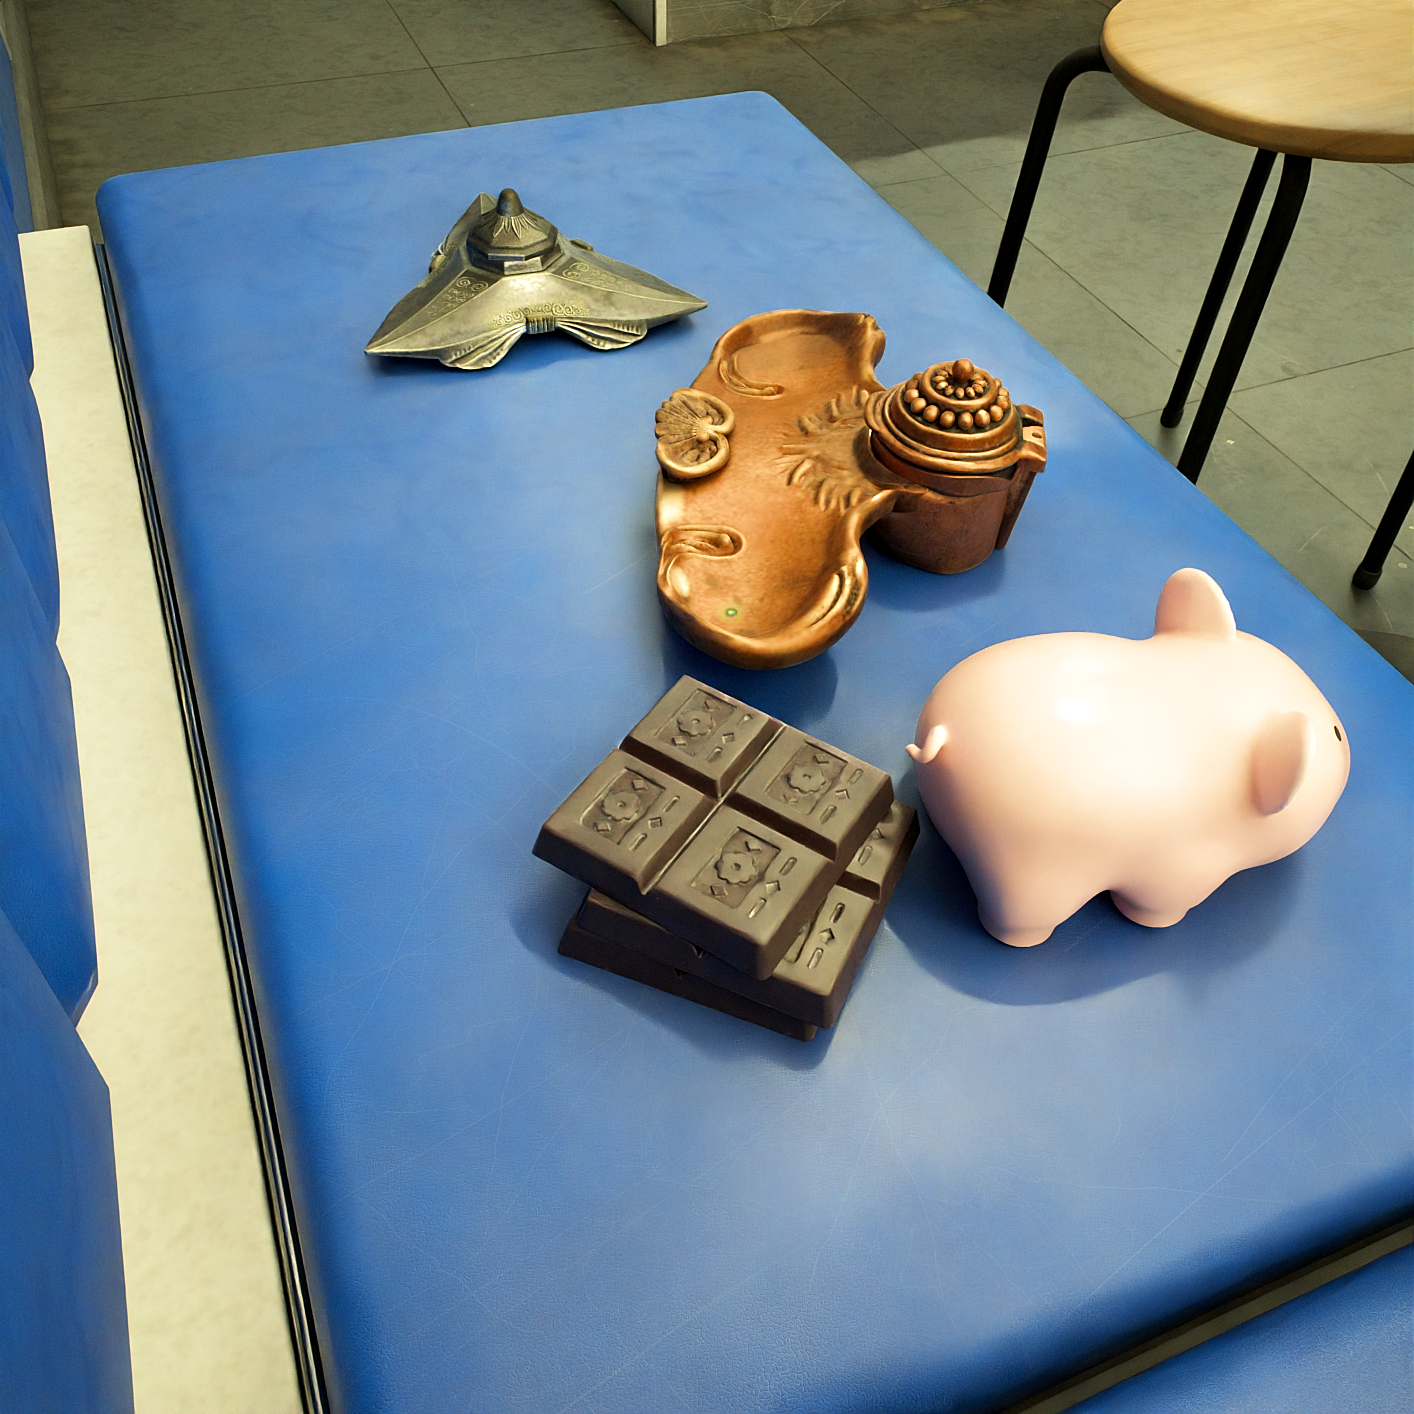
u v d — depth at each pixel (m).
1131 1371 0.358
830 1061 0.355
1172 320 1.551
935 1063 0.356
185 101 1.899
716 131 0.778
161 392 0.574
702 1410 0.297
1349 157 0.845
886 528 0.480
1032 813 0.345
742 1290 0.315
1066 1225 0.328
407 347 0.576
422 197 0.704
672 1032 0.360
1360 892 0.401
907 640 0.469
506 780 0.420
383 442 0.546
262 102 1.906
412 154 0.743
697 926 0.346
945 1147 0.340
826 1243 0.322
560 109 1.925
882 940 0.381
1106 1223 0.329
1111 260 1.651
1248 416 1.414
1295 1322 0.320
